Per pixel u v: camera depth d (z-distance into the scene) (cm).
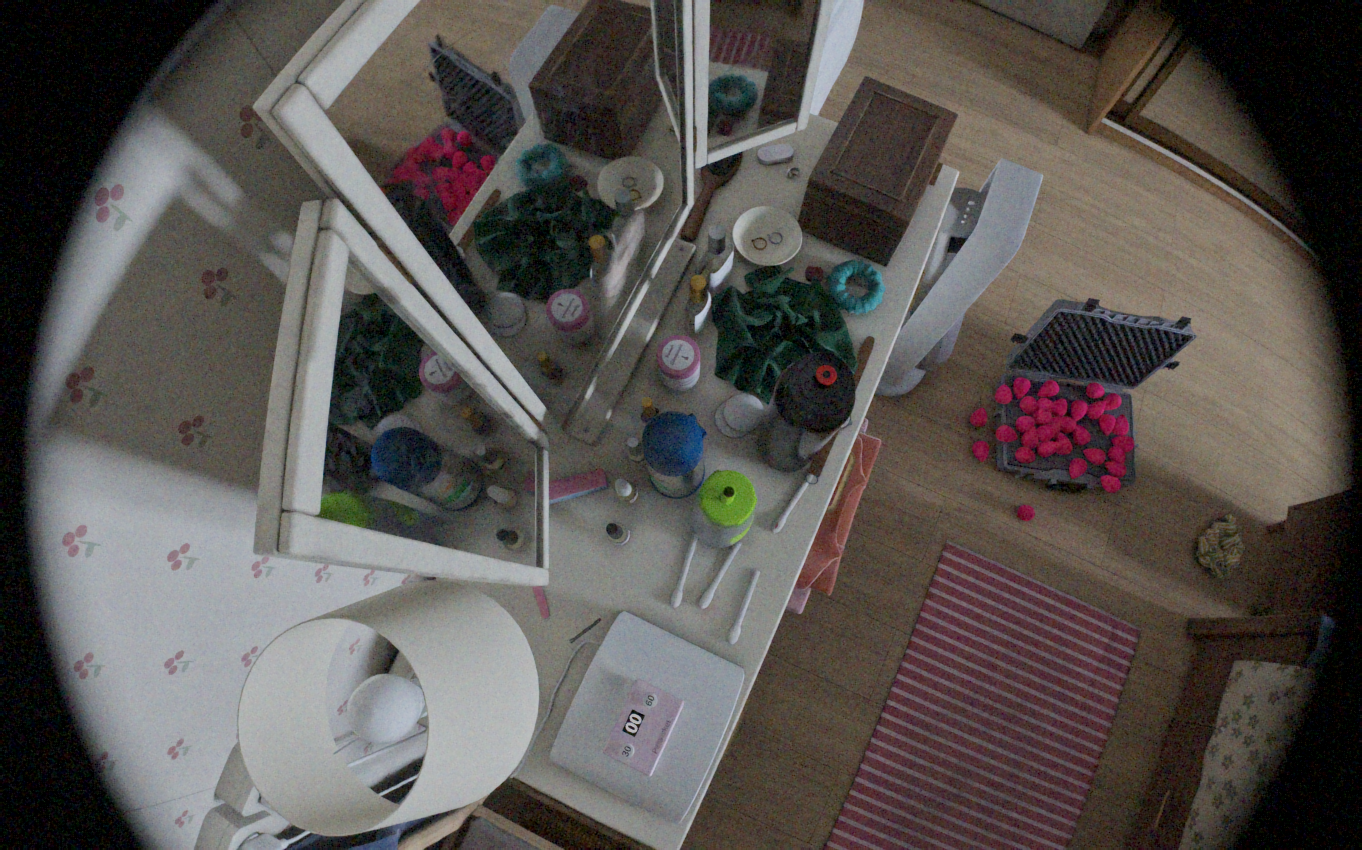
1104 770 136.2
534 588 75.3
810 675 143.5
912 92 184.5
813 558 103.4
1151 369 143.7
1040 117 182.4
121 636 33.6
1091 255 169.7
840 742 139.7
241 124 28.6
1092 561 148.5
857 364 81.4
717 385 81.6
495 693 48.6
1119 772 135.9
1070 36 186.8
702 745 62.9
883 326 83.3
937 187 88.8
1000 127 181.1
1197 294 166.7
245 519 41.9
